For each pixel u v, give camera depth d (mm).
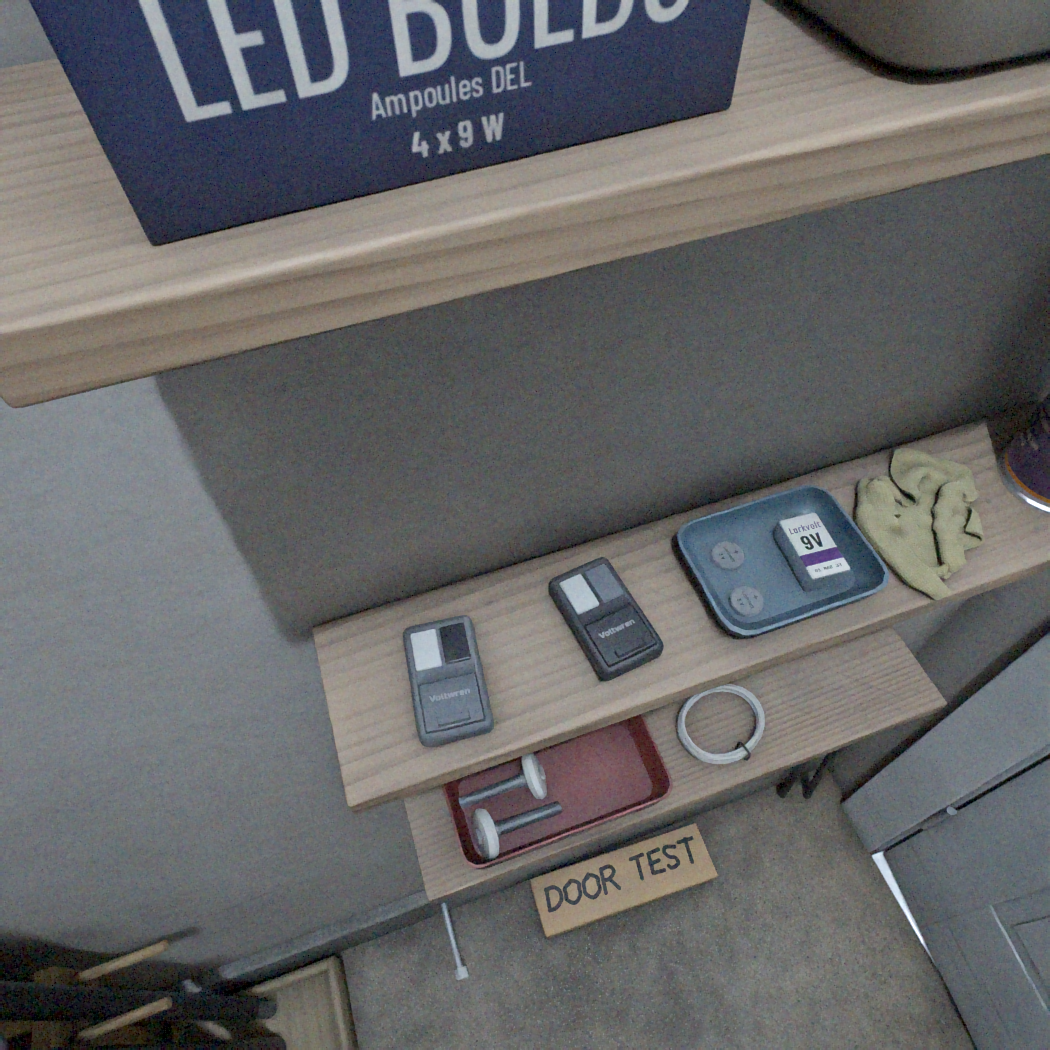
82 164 166
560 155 161
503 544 459
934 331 434
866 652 777
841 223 342
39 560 341
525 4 137
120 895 723
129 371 149
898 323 416
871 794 1202
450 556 450
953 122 169
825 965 1180
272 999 1149
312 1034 1121
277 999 1148
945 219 363
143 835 627
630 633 431
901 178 177
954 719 949
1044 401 466
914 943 1194
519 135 156
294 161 144
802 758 717
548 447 399
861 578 457
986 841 979
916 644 976
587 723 418
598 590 445
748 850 1281
